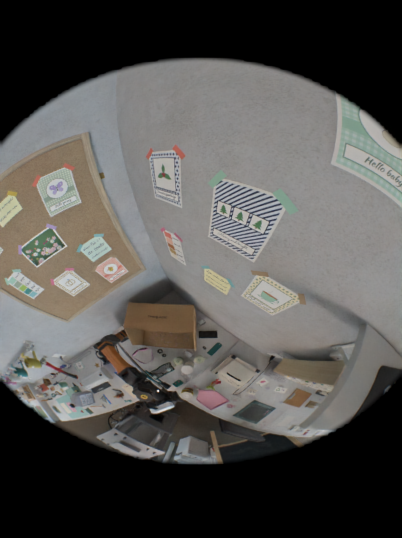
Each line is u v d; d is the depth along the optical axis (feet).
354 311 0.357
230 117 0.222
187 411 2.021
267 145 0.265
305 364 0.839
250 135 0.263
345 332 0.434
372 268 0.234
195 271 1.481
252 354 2.229
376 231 0.175
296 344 0.973
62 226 0.842
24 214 0.433
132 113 0.328
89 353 1.998
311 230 0.391
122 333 2.136
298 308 0.693
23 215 0.428
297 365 0.939
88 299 1.568
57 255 0.934
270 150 0.276
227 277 1.084
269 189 0.405
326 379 0.381
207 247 0.991
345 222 0.265
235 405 1.244
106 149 0.656
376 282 0.227
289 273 0.603
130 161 0.828
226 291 1.268
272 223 0.500
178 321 2.036
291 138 0.190
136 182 1.026
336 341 0.519
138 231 1.665
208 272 1.256
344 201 0.226
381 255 0.184
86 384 1.139
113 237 1.404
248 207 0.528
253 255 0.712
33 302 0.782
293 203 0.378
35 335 0.808
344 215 0.254
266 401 1.193
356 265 0.296
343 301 0.404
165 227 1.255
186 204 0.807
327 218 0.313
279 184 0.362
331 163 0.170
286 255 0.555
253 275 0.831
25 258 0.603
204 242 0.973
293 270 0.573
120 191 1.121
